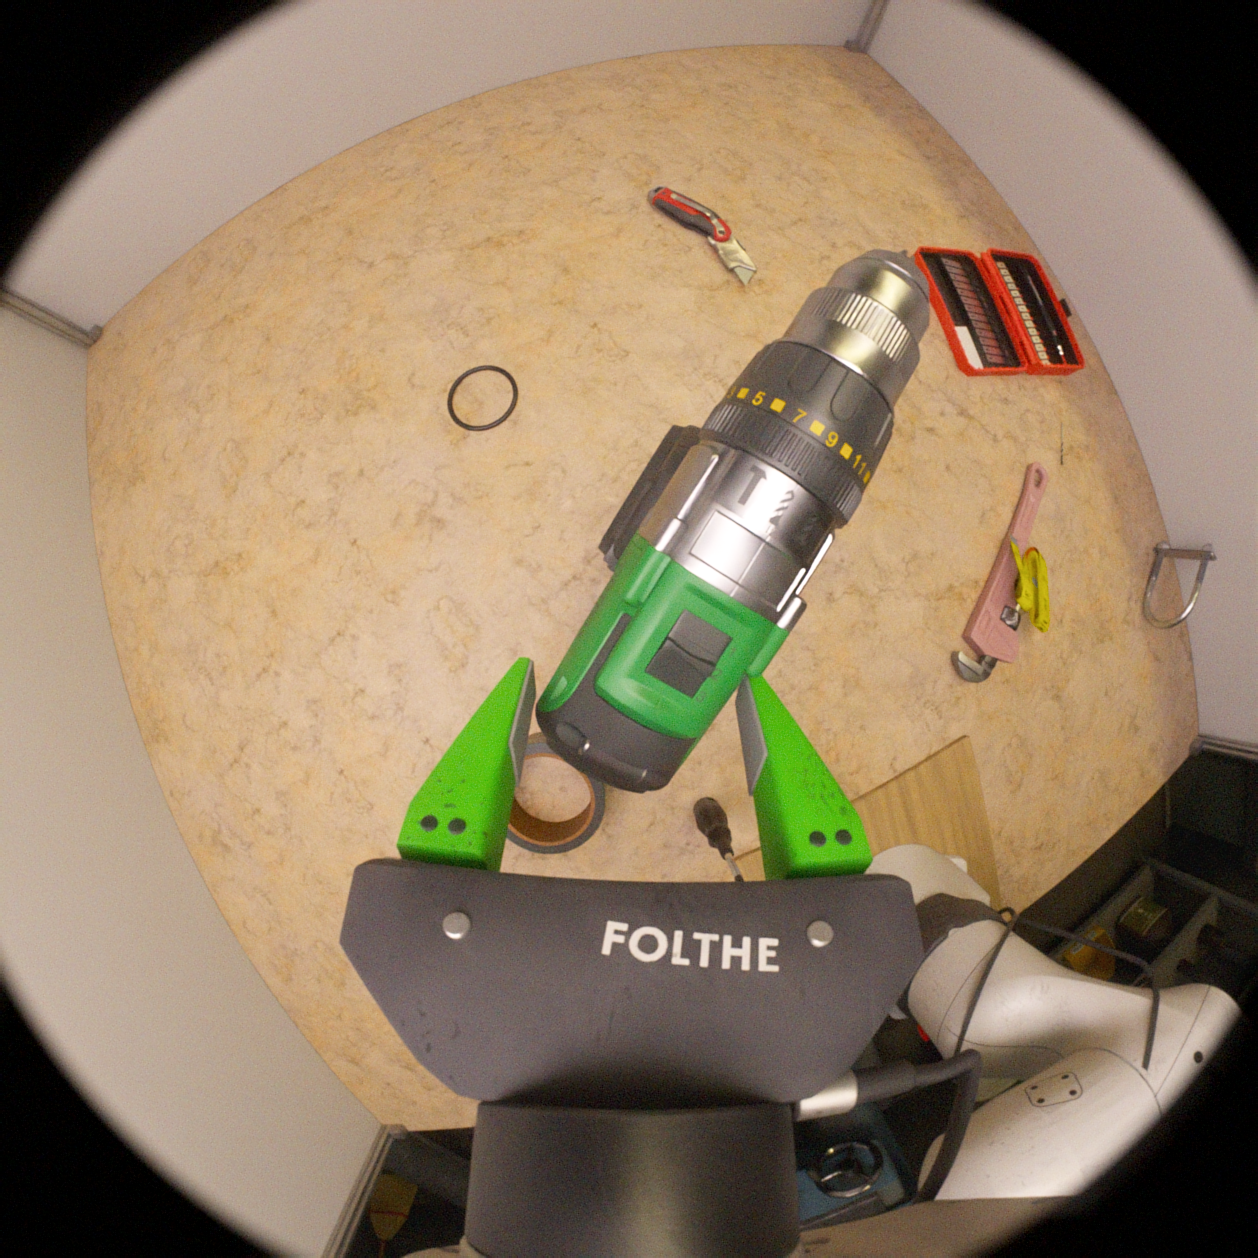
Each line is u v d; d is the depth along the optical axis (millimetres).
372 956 82
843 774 467
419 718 458
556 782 461
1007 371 450
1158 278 312
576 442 457
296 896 457
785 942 90
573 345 455
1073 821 476
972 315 451
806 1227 486
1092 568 471
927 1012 286
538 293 453
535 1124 55
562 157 450
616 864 464
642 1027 76
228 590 451
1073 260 420
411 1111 465
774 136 454
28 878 222
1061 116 280
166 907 378
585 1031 75
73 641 378
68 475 402
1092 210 341
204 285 441
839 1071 69
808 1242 58
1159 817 1399
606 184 452
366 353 450
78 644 385
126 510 445
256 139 344
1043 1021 211
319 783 456
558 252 453
